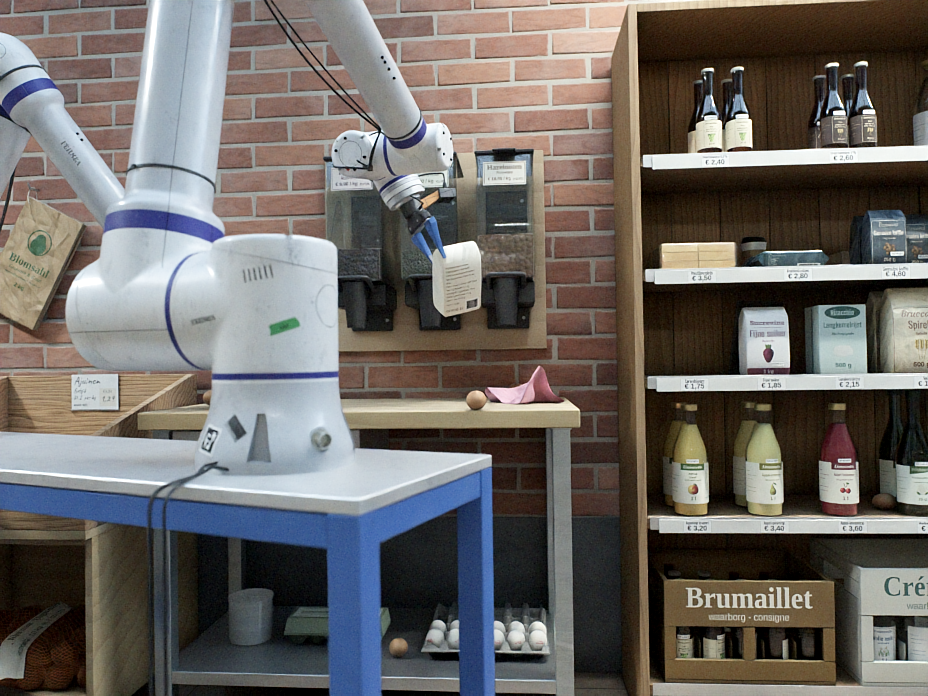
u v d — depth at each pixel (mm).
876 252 1703
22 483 875
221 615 2142
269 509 718
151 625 736
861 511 1758
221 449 831
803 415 1988
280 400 842
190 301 869
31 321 2170
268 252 845
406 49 2128
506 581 2073
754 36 1882
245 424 833
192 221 949
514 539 2074
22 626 1835
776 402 1995
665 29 1836
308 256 866
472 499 915
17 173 2224
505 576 2074
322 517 690
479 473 937
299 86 2154
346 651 674
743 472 1826
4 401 2156
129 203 929
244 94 2170
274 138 2159
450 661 1675
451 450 2095
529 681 1570
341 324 2116
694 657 1773
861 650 1679
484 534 943
